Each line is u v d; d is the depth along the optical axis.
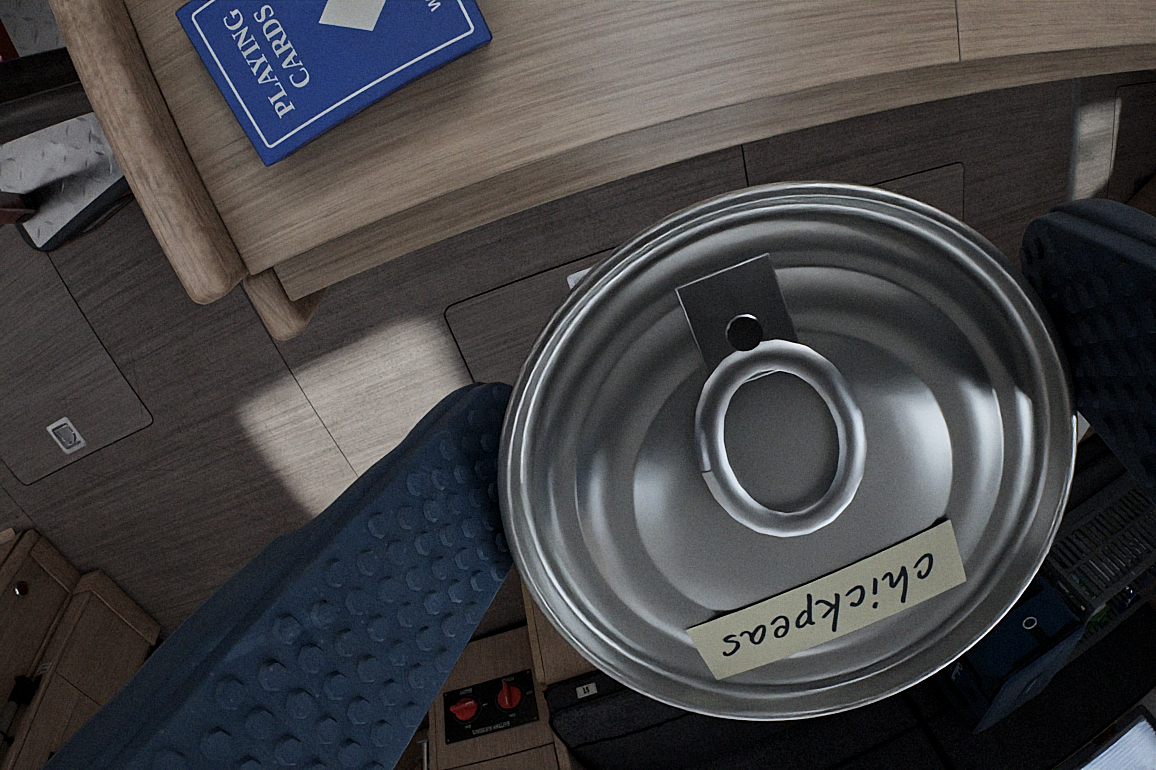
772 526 0.064
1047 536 0.057
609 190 0.921
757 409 0.062
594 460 0.068
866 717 1.220
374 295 0.930
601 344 0.063
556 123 0.200
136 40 0.145
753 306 0.058
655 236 0.055
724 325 0.059
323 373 0.983
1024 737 1.014
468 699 1.270
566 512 0.071
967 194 1.058
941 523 0.063
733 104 0.209
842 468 0.061
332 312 0.928
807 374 0.059
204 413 0.966
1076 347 0.050
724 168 0.937
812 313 0.058
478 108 0.191
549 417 0.067
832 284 0.057
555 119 0.199
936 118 0.950
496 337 1.022
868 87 0.236
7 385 0.819
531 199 0.237
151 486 1.019
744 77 0.203
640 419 0.065
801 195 0.051
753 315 0.058
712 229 0.058
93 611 1.029
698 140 0.237
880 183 1.008
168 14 0.145
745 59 0.199
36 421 0.875
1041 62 0.239
